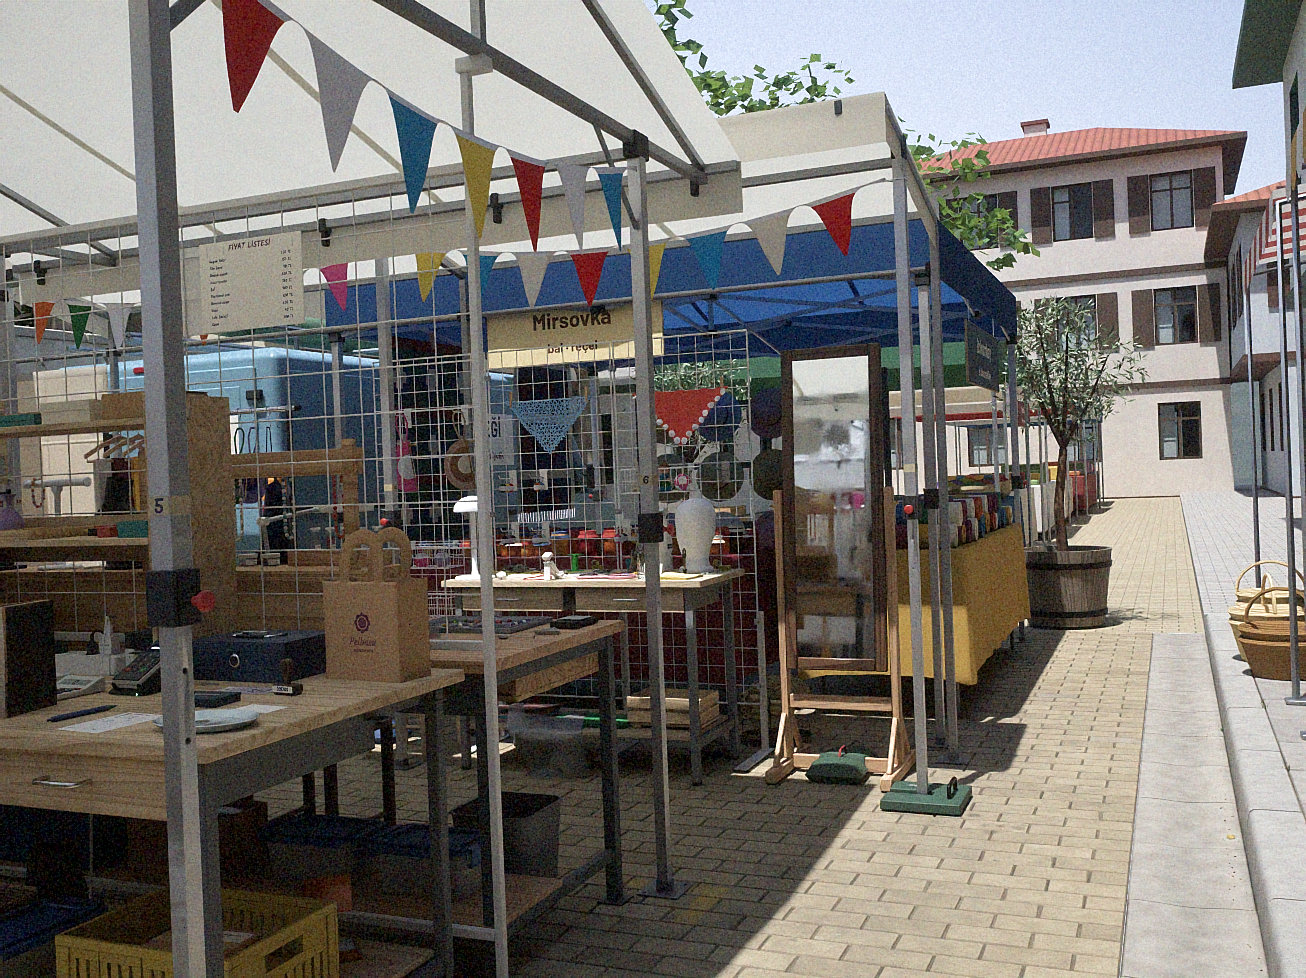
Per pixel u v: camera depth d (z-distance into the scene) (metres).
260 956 2.136
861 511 4.435
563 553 5.775
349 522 2.761
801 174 4.161
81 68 3.558
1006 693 5.904
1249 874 3.319
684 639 5.460
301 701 2.226
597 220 3.942
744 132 4.000
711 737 4.532
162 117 1.709
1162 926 2.932
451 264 5.316
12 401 5.694
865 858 3.516
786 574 4.530
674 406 4.953
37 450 6.480
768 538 7.763
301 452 2.833
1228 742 4.564
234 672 2.486
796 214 4.717
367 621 2.428
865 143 3.845
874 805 4.058
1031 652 7.114
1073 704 5.581
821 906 3.148
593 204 3.948
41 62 3.551
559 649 2.922
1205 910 3.030
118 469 5.694
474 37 2.509
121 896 3.440
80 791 1.998
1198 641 7.281
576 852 3.681
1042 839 3.626
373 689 2.325
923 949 2.844
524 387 7.698
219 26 3.308
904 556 5.365
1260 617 5.701
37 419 2.800
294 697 2.271
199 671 2.521
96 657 2.647
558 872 3.499
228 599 2.727
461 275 5.389
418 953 2.490
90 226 2.989
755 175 4.402
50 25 3.381
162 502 1.702
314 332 5.752
